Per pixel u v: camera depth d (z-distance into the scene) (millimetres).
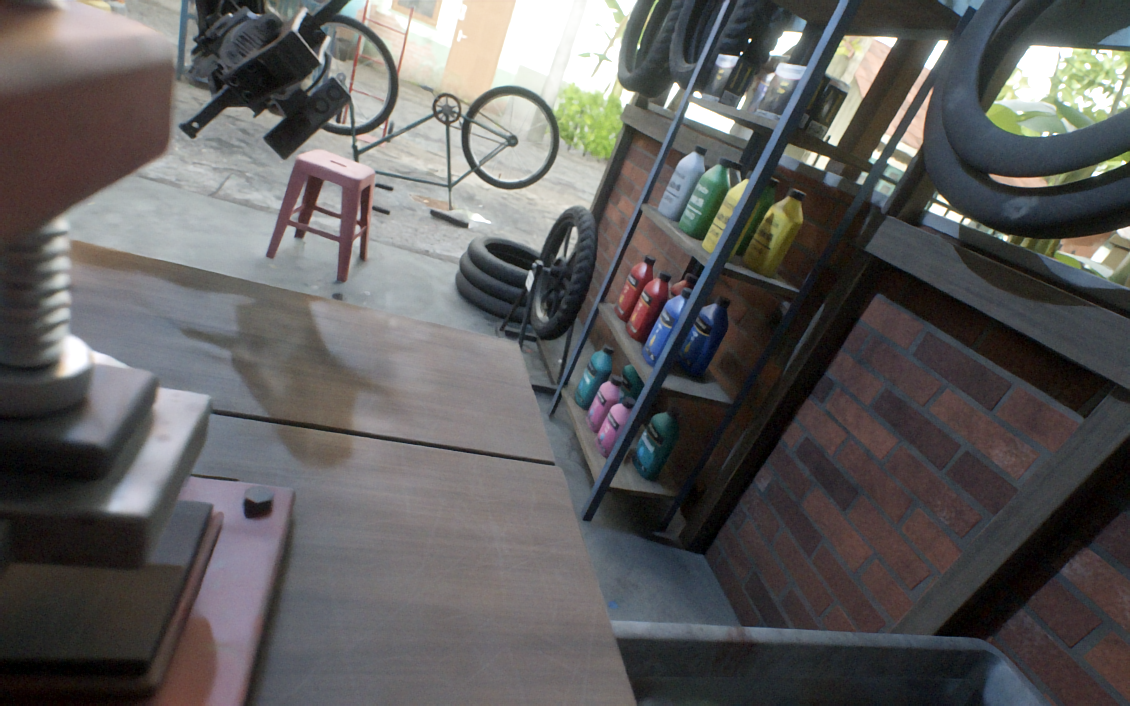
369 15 9749
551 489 432
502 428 478
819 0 1436
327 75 4858
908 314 1327
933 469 1198
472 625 308
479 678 284
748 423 1649
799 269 1685
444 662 284
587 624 336
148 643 213
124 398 201
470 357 563
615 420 1781
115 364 234
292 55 385
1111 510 918
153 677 211
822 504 1432
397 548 333
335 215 2705
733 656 781
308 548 312
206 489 299
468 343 587
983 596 1031
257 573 269
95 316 412
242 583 262
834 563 1364
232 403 387
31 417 180
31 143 110
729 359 1891
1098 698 885
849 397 1428
